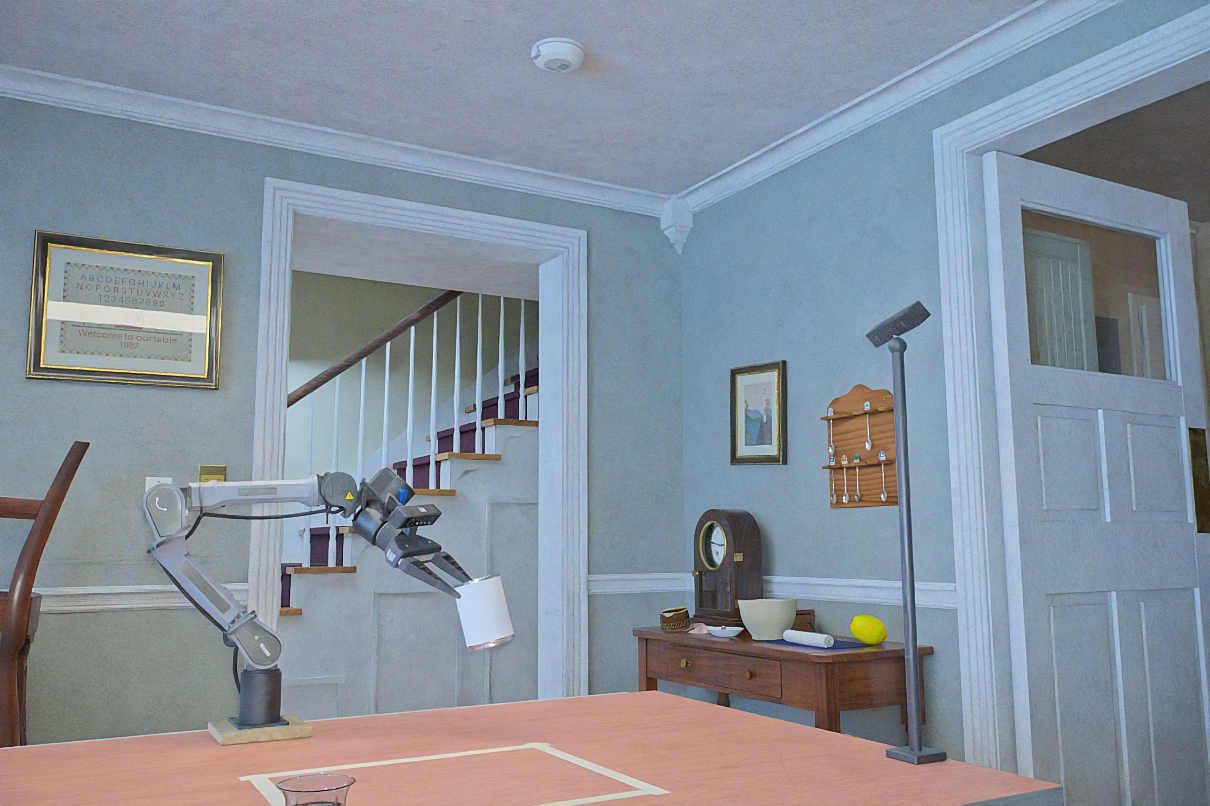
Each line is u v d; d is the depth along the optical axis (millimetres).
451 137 3170
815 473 3061
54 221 2746
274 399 2973
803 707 2506
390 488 1757
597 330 3566
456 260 4546
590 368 3533
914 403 2735
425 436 6042
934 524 2648
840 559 2944
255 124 3021
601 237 3622
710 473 3532
